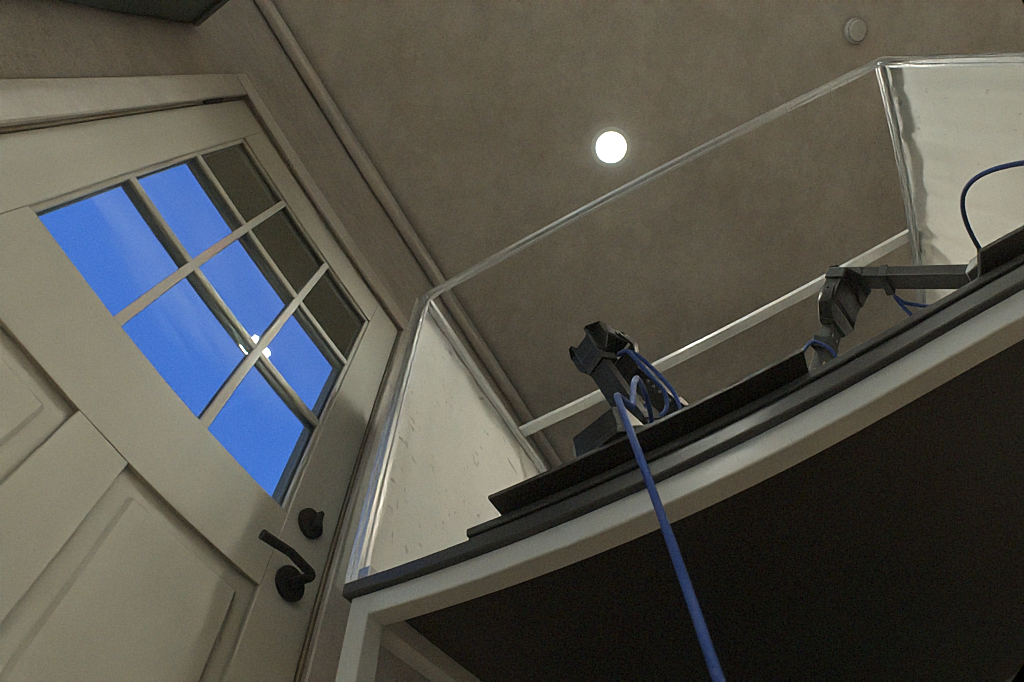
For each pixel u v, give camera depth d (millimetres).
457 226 2329
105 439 591
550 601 589
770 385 510
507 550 530
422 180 2229
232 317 981
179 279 873
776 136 2140
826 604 634
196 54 1213
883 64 1101
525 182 2242
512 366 2669
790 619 644
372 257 1831
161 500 643
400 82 2033
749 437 478
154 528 604
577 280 2459
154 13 1031
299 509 904
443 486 1041
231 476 786
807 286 1432
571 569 560
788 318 2570
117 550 537
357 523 709
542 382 2716
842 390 457
